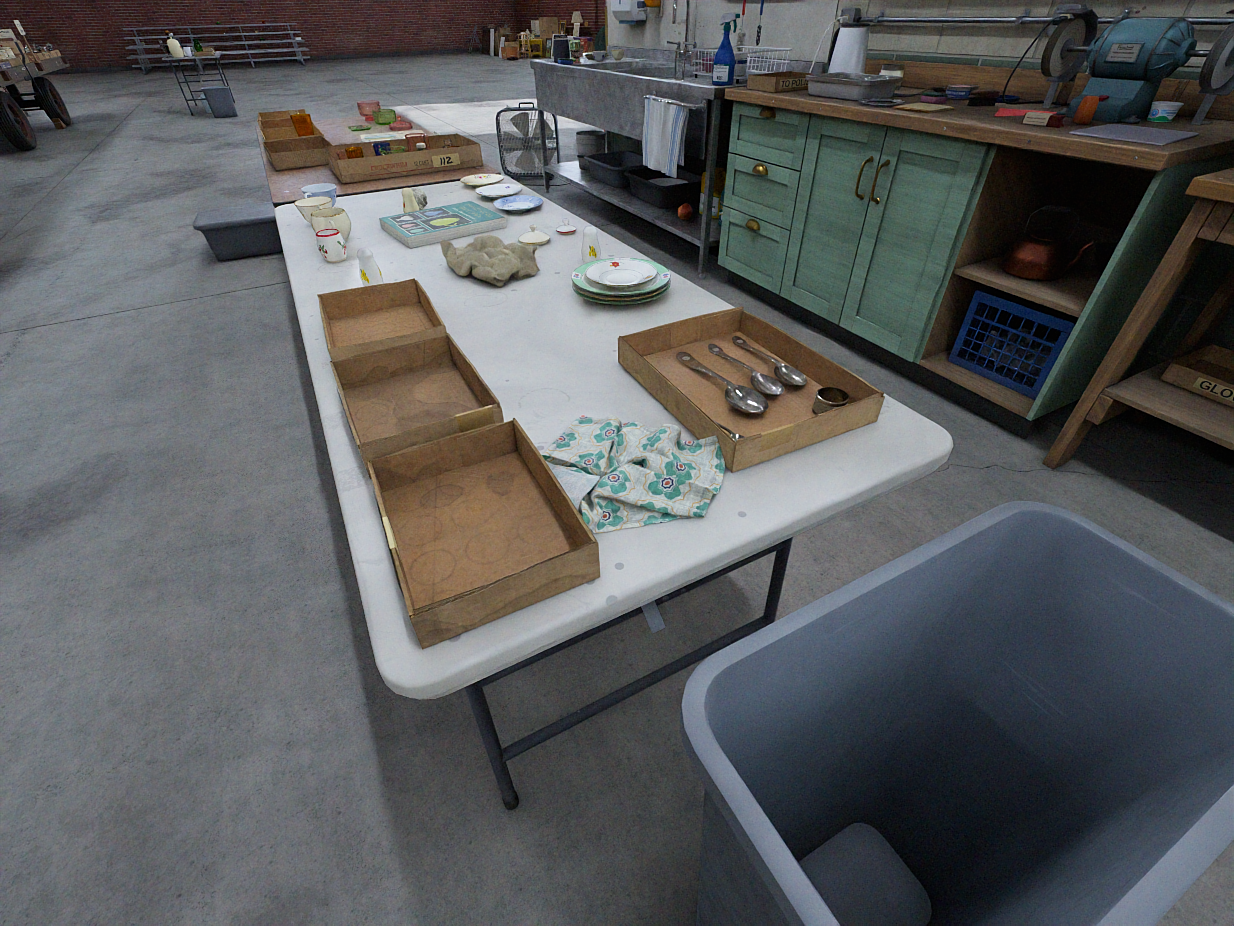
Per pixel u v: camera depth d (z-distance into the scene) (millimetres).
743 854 478
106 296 3149
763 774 660
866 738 794
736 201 2775
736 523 640
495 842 1047
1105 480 1790
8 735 1222
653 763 1150
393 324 1057
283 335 2721
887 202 2077
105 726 1233
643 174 3844
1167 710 571
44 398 2311
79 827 1080
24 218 4433
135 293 3175
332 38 18736
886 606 576
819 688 597
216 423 2144
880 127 2004
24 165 6069
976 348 2217
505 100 9561
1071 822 681
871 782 960
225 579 1549
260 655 1362
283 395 2292
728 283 3113
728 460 706
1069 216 2077
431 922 957
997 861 808
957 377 2068
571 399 850
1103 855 460
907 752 905
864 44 2404
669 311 1087
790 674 550
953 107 1931
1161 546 1573
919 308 2087
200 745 1197
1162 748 578
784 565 1087
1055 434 1983
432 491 687
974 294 1996
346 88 11619
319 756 1174
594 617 563
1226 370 1691
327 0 18177
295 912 971
